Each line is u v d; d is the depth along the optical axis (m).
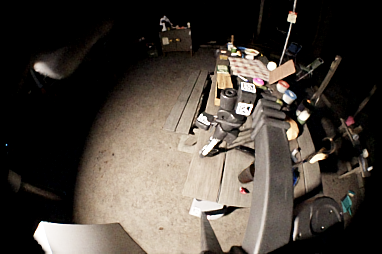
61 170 1.164
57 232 0.190
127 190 1.051
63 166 1.218
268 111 0.167
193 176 0.453
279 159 0.119
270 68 0.986
